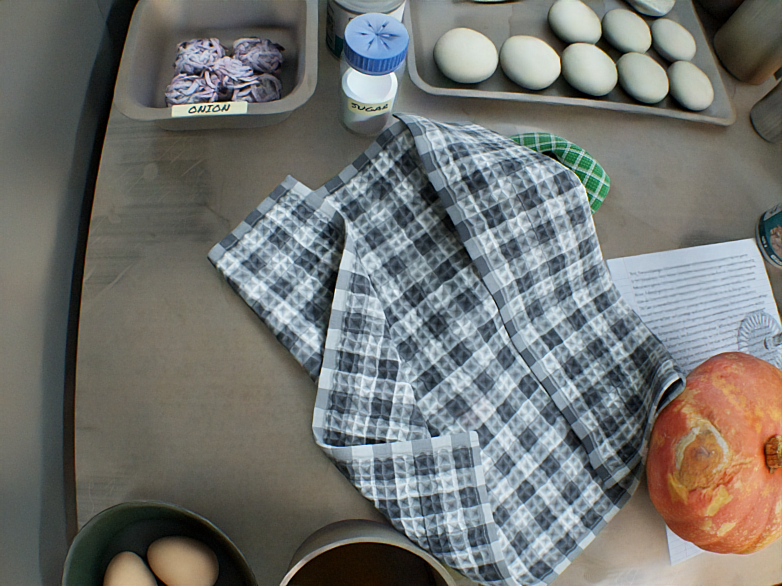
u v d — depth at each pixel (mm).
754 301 510
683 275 504
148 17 437
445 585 319
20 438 328
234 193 463
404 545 305
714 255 517
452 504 396
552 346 459
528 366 453
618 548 423
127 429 396
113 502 377
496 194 423
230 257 435
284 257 448
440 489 400
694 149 554
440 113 515
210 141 473
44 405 373
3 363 315
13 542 296
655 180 532
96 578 333
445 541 387
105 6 463
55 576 345
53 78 376
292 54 501
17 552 298
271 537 390
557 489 428
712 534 359
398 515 395
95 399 398
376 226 467
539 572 398
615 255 499
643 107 533
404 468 404
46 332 385
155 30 456
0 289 315
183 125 446
